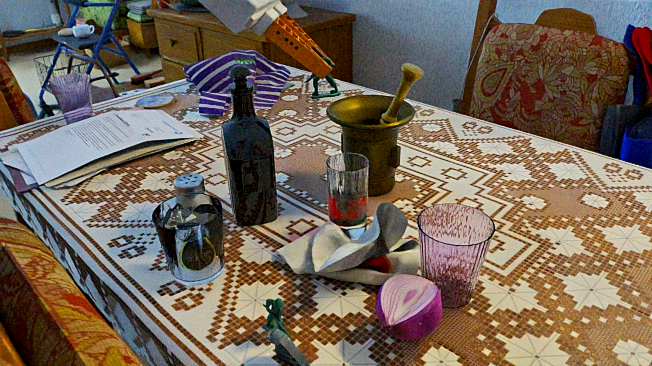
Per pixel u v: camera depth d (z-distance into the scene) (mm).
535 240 697
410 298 537
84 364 344
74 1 2560
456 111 1521
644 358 508
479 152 942
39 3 4933
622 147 1097
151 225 752
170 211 617
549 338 538
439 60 1661
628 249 671
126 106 1206
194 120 1115
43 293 400
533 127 1282
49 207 795
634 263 645
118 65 4313
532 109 1271
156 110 1146
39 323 377
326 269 581
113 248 694
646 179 835
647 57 1088
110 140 948
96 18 4644
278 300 526
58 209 797
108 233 729
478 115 1383
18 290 410
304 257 648
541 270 640
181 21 1878
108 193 837
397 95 746
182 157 952
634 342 528
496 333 549
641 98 1124
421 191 822
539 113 1261
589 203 777
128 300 611
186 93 1280
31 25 4949
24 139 1051
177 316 575
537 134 1279
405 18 1694
